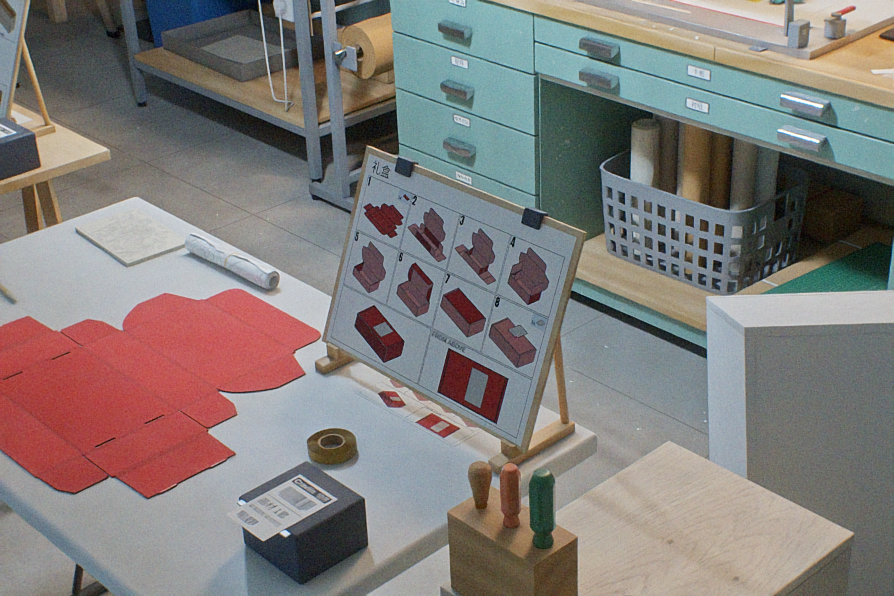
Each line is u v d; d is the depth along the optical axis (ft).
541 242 6.413
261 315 7.869
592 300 12.918
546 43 11.588
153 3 18.631
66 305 8.079
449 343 6.796
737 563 5.859
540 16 11.532
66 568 9.935
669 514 6.150
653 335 12.338
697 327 11.690
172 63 16.934
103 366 7.465
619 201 12.859
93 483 6.568
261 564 6.028
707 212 11.719
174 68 16.781
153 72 17.054
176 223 8.958
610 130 12.729
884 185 12.912
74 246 8.729
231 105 16.053
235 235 14.373
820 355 6.954
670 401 11.432
